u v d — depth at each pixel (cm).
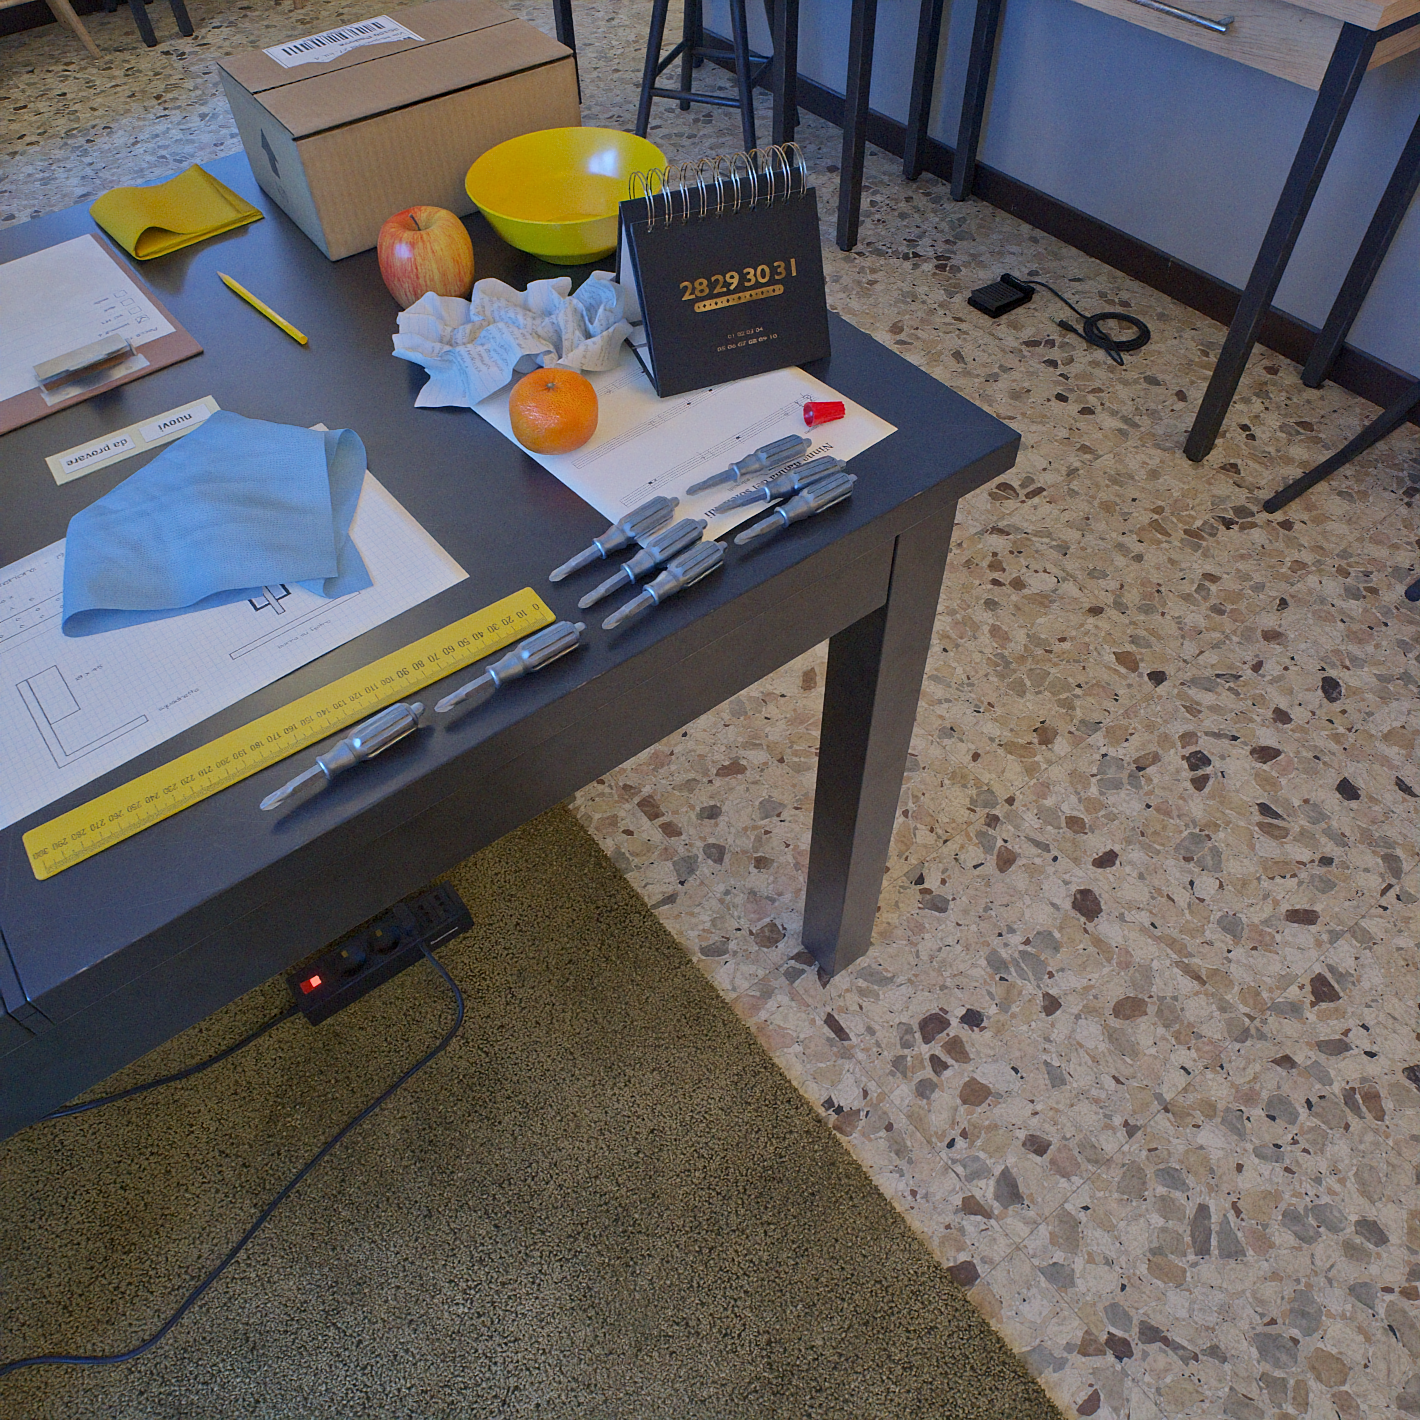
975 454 75.6
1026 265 233.9
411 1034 129.2
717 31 298.7
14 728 62.8
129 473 77.0
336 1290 112.4
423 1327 110.1
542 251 88.7
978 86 231.2
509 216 94.3
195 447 74.2
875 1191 117.1
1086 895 139.7
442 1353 108.6
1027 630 168.3
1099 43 211.0
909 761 153.6
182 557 69.6
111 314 89.5
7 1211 118.1
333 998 128.8
